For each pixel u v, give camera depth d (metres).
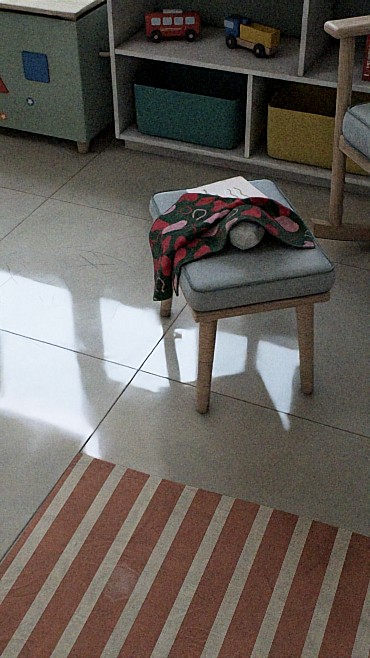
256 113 2.481
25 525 1.508
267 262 1.580
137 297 2.060
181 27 2.507
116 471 1.604
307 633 1.327
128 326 1.968
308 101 2.622
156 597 1.382
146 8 2.621
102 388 1.797
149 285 2.101
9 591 1.393
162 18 2.487
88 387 1.800
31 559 1.444
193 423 1.710
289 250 1.612
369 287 2.085
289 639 1.319
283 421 1.712
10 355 1.887
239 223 1.585
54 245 2.253
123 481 1.582
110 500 1.546
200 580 1.407
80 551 1.456
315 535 1.480
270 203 1.660
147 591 1.391
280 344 1.910
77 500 1.547
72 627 1.339
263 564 1.431
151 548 1.460
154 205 1.766
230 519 1.509
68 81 2.524
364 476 1.592
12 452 1.650
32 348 1.906
